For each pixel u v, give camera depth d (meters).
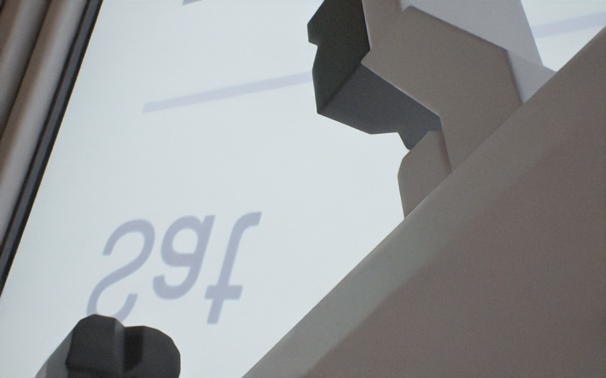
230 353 0.296
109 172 0.381
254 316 0.295
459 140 0.075
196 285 0.319
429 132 0.079
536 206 0.052
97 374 0.148
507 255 0.053
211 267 0.318
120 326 0.156
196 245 0.327
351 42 0.099
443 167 0.075
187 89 0.368
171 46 0.388
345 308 0.067
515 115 0.058
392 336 0.060
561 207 0.051
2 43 0.427
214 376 0.296
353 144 0.296
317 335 0.069
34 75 0.420
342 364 0.064
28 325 0.375
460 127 0.075
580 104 0.052
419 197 0.077
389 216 0.275
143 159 0.369
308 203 0.299
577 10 0.260
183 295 0.321
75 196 0.390
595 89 0.052
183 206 0.341
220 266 0.315
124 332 0.156
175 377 0.155
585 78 0.053
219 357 0.298
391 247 0.065
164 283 0.331
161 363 0.154
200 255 0.324
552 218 0.051
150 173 0.362
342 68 0.099
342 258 0.281
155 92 0.382
